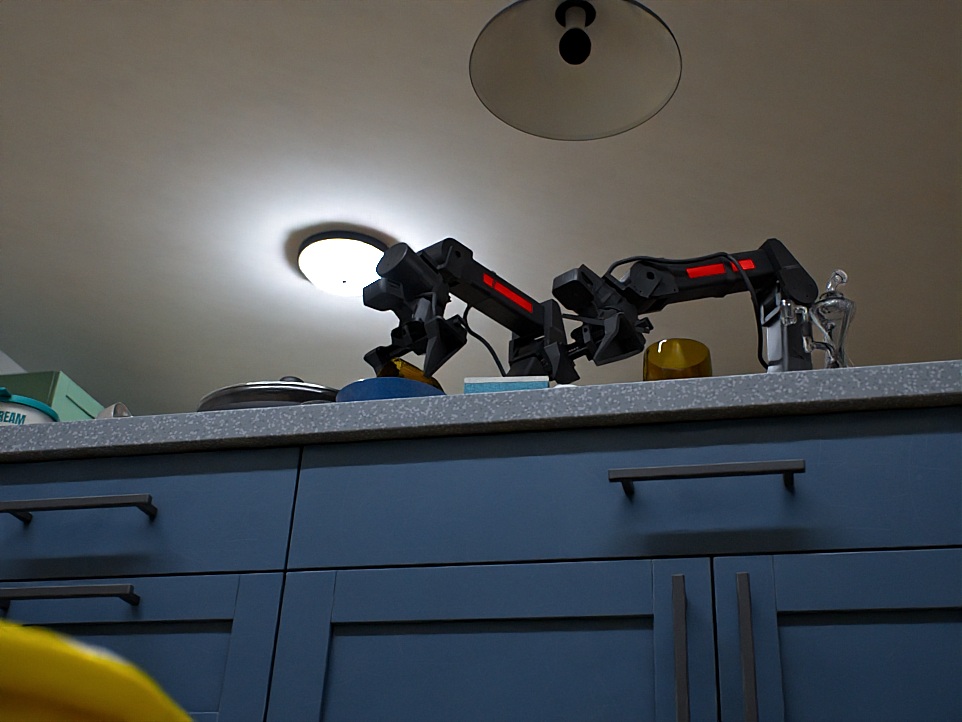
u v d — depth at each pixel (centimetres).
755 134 315.4
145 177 343.6
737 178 332.5
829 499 113.5
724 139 317.7
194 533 127.9
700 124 312.7
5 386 384.1
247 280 392.0
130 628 124.9
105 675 33.4
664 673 109.0
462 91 305.1
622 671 110.7
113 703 33.6
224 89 308.2
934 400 115.0
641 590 113.4
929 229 350.4
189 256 380.4
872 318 397.0
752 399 118.2
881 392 115.4
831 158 323.0
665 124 313.3
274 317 413.1
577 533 117.7
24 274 394.5
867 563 109.7
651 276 167.9
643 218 351.5
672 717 106.8
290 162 334.5
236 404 172.6
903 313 393.4
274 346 432.0
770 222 350.6
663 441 120.6
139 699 34.9
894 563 109.1
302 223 361.2
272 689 117.0
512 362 186.5
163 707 37.0
